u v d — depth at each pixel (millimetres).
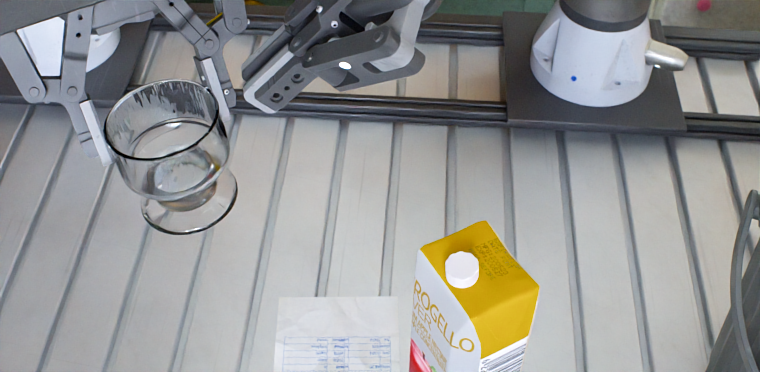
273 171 880
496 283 555
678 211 847
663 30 1039
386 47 386
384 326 759
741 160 892
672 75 939
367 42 394
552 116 896
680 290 784
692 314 767
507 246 833
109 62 952
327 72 425
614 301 776
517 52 963
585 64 880
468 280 548
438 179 873
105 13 456
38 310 768
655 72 943
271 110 469
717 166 886
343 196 858
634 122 890
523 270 563
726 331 651
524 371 730
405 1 396
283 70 446
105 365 737
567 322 762
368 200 855
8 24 375
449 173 895
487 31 997
